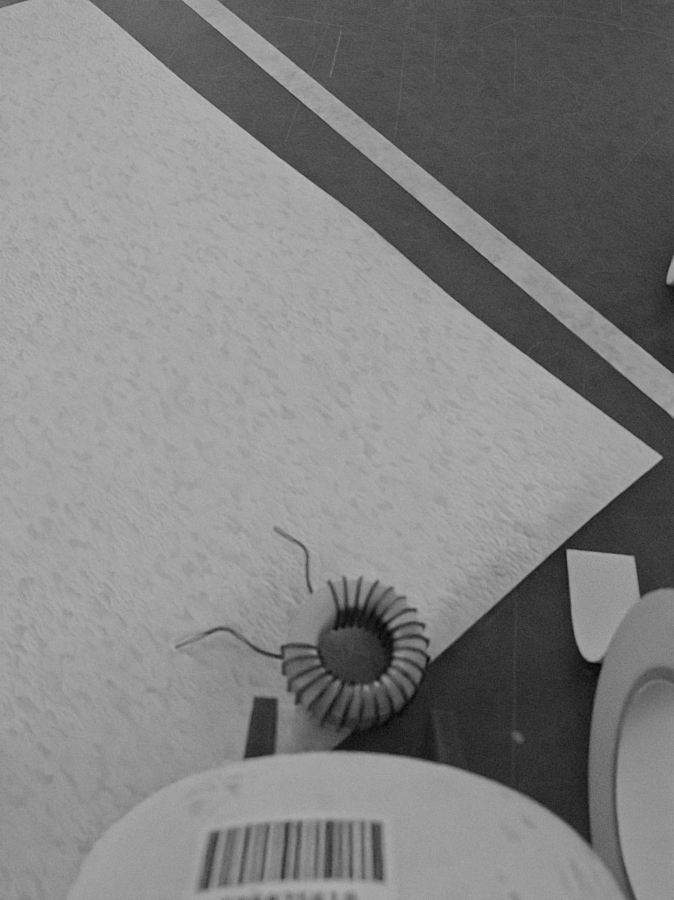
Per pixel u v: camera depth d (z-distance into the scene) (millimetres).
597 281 232
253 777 91
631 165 265
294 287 219
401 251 235
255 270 222
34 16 295
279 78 282
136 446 188
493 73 292
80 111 263
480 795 92
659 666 124
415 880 77
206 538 176
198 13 304
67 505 179
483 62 296
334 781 89
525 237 241
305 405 199
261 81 281
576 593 174
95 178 243
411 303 220
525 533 181
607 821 139
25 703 154
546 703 161
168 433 191
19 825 142
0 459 183
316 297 218
